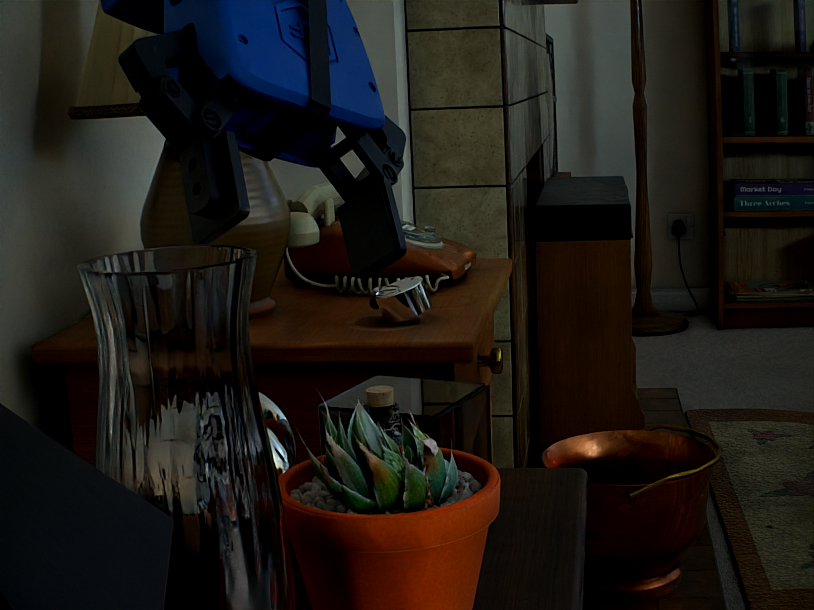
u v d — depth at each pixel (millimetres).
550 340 2018
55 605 186
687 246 4045
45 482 224
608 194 2112
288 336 1085
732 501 2240
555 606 595
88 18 1271
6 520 195
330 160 581
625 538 1698
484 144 1579
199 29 522
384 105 1504
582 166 4048
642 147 3758
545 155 2636
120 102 1054
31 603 179
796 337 3621
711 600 1733
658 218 4043
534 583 625
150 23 637
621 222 1963
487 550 675
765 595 1813
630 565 1723
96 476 252
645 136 3754
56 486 227
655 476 1912
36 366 1148
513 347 1626
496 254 1604
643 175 3777
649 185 4026
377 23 1486
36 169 1152
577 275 1990
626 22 3934
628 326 1993
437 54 1565
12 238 1101
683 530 1714
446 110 1578
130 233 1399
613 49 3958
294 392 1084
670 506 1691
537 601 603
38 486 219
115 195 1354
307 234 1274
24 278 1126
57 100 1198
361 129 562
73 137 1239
